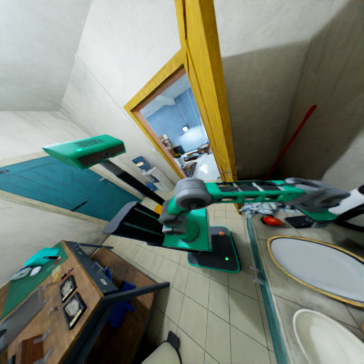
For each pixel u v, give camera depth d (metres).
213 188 0.229
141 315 0.752
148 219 0.511
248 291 0.767
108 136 0.319
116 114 1.437
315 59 0.632
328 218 0.278
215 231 1.061
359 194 0.313
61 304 0.576
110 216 2.040
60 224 1.489
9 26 0.679
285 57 0.716
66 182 1.574
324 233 0.386
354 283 0.274
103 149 0.281
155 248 1.381
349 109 0.508
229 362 0.577
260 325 0.635
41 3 0.648
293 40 0.657
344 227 0.379
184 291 0.903
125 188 2.401
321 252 0.342
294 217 0.451
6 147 1.219
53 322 0.514
